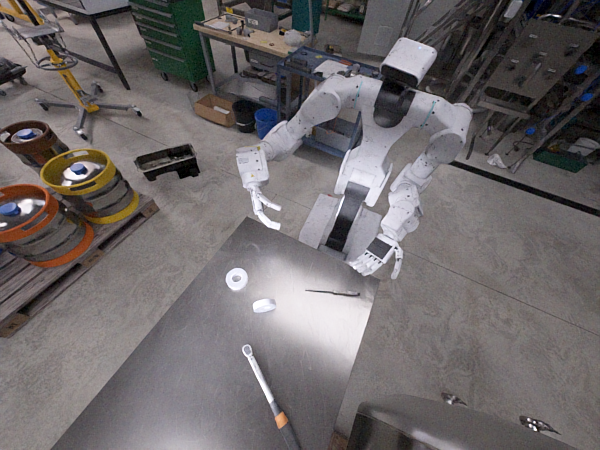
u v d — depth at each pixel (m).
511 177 2.714
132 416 0.580
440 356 1.553
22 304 1.388
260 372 0.641
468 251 2.061
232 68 3.676
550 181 2.734
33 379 1.306
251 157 0.739
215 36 2.421
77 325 1.473
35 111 2.639
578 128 3.528
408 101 0.727
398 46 0.650
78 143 2.408
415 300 1.760
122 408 0.587
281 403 0.620
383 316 1.670
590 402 1.480
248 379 0.644
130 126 2.639
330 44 4.640
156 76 3.324
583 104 2.400
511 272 1.976
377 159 0.940
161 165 2.041
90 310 1.528
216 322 0.719
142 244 1.826
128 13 4.616
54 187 1.412
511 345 1.635
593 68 2.121
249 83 3.028
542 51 2.113
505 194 2.536
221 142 2.620
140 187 2.150
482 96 2.525
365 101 0.768
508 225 2.280
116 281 1.648
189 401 0.606
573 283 1.968
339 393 0.644
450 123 0.734
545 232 2.269
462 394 1.442
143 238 1.857
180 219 1.989
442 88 3.928
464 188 2.534
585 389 1.519
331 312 0.767
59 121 2.578
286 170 2.452
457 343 1.610
